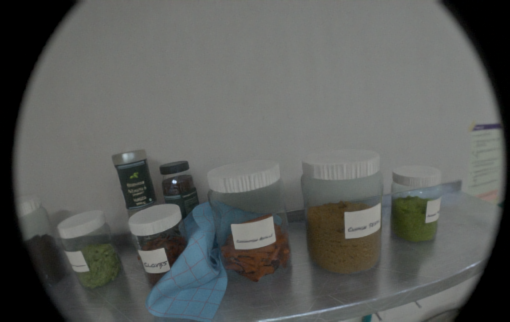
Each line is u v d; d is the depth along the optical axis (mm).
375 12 426
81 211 485
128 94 437
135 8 399
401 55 448
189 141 465
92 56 414
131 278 361
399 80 460
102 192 478
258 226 296
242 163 372
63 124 440
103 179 472
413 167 376
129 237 485
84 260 318
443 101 475
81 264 317
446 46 446
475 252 285
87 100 433
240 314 268
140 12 402
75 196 476
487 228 330
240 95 451
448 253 305
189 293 313
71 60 411
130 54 420
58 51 403
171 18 410
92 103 435
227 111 456
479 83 469
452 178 520
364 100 466
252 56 435
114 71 425
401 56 448
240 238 299
